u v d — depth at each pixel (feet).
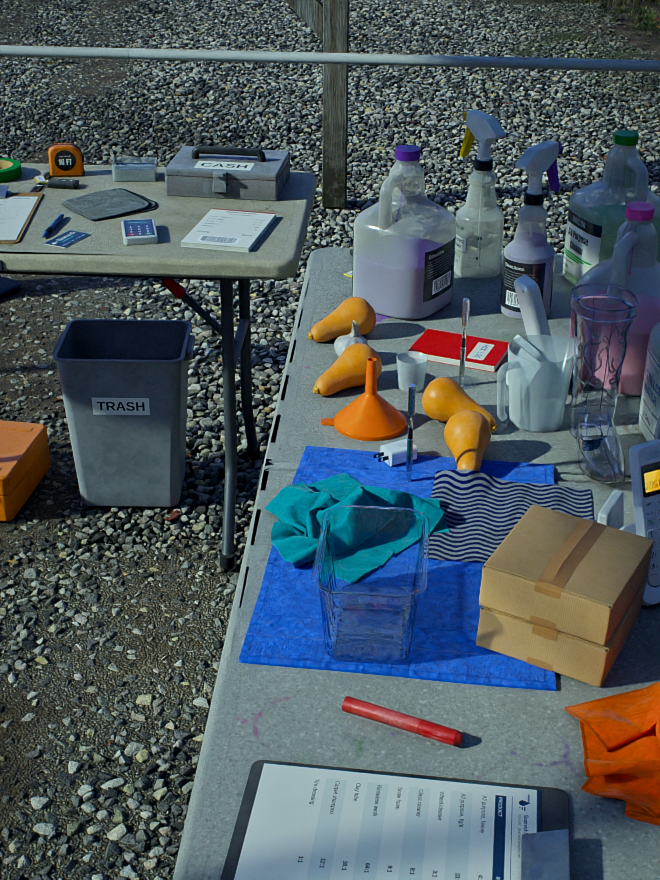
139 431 10.429
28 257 8.889
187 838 4.326
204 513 10.818
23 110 21.297
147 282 15.055
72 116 21.047
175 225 9.385
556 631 4.981
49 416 12.202
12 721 8.542
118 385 10.222
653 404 6.518
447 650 5.167
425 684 5.007
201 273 8.859
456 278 8.566
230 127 20.623
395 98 22.163
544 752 4.687
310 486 6.227
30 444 10.876
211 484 11.208
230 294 9.450
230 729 4.777
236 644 5.210
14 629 9.416
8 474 10.455
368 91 22.734
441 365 7.433
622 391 7.102
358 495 5.784
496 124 8.158
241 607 5.423
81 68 23.838
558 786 4.540
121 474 10.635
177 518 10.716
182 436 10.723
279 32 26.621
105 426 10.409
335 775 4.555
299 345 7.648
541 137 20.273
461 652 5.157
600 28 27.190
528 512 5.344
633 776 4.522
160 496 10.738
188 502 10.924
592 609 4.849
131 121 20.834
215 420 12.152
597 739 4.734
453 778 4.553
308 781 4.529
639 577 5.132
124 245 9.033
